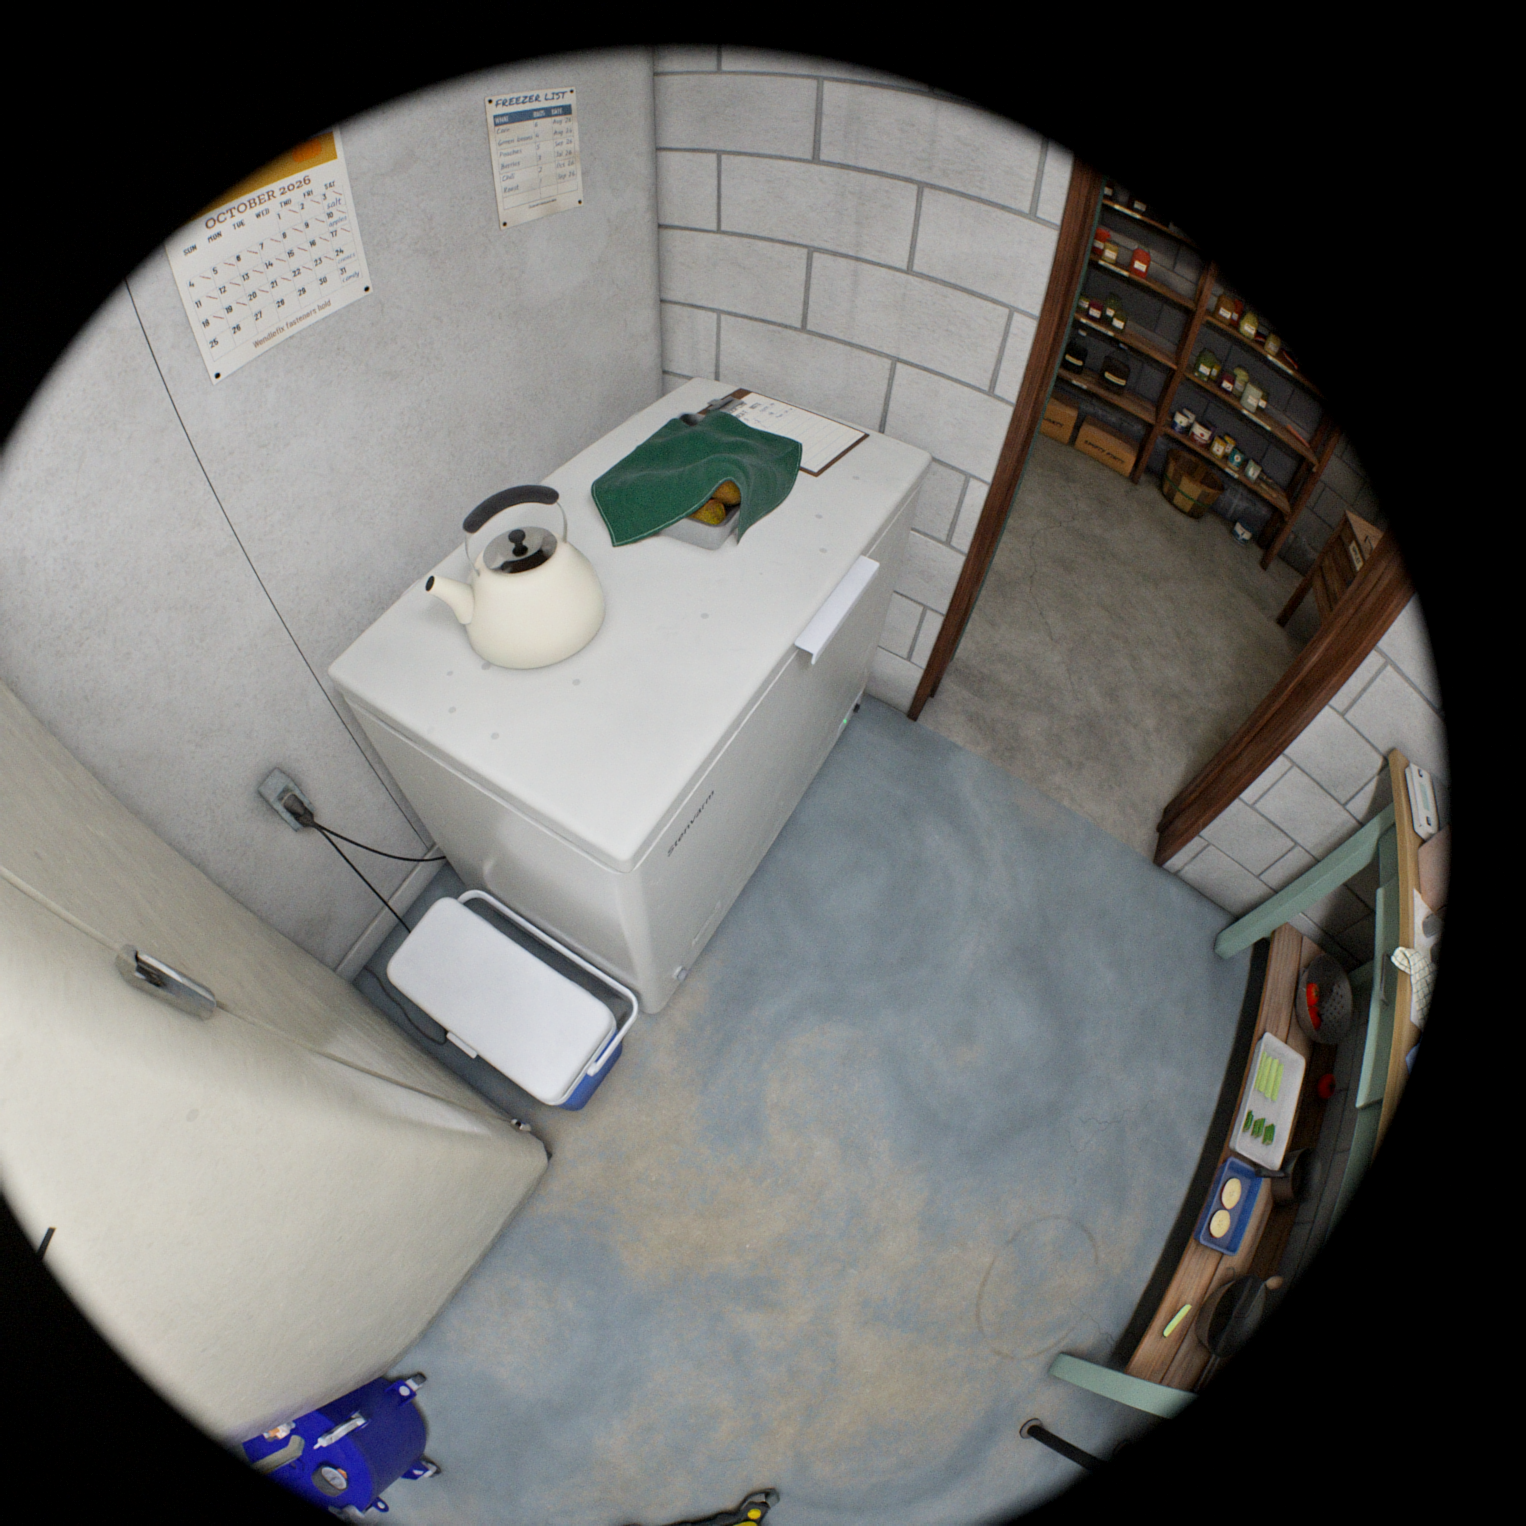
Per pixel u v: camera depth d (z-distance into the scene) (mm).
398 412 898
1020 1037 1474
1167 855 1617
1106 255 1797
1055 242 695
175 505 649
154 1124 254
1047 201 633
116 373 452
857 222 870
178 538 682
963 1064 1453
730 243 1035
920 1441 998
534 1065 1164
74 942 242
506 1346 1154
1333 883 1070
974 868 1689
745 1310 1204
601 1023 1202
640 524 992
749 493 935
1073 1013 1492
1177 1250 1149
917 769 1831
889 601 1516
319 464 830
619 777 817
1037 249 728
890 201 797
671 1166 1369
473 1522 884
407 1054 997
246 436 688
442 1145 668
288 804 1049
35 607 519
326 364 726
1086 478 2631
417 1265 760
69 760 546
